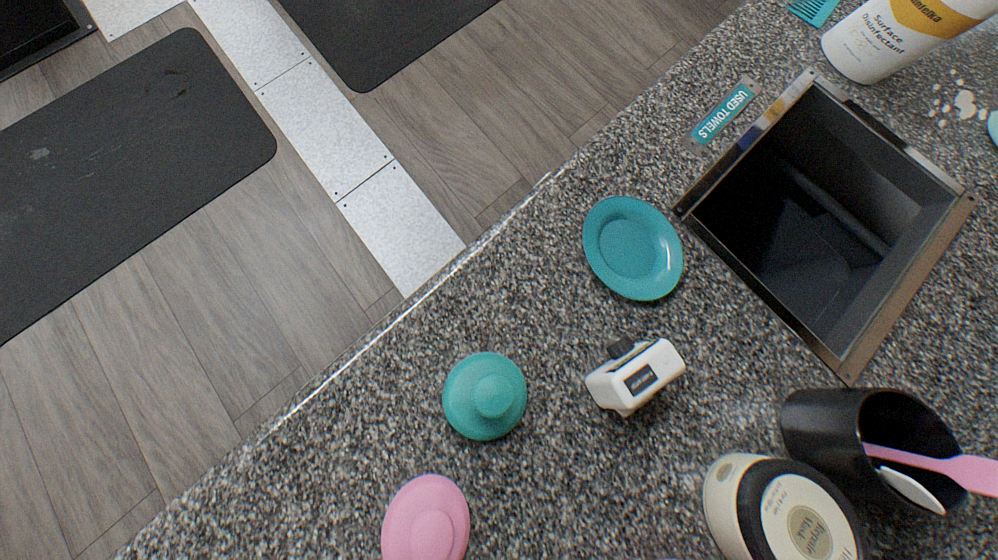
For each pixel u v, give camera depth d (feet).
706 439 1.913
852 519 1.628
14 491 4.034
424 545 1.598
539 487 1.829
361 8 6.233
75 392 4.347
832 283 3.226
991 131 2.522
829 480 1.672
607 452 1.884
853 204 3.134
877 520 1.824
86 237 4.910
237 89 5.685
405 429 1.895
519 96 5.789
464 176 5.344
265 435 1.867
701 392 1.982
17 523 3.947
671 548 1.766
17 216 4.974
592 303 2.117
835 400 1.774
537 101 5.768
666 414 1.945
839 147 3.034
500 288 2.132
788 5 2.860
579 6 6.386
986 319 2.144
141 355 4.492
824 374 2.026
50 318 4.597
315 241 4.993
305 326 4.647
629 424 1.926
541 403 1.947
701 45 2.719
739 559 1.685
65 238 4.898
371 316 4.705
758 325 2.099
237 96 5.647
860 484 1.667
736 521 1.675
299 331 4.626
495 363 1.926
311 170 5.307
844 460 1.689
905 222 2.949
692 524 1.798
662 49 6.141
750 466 1.725
